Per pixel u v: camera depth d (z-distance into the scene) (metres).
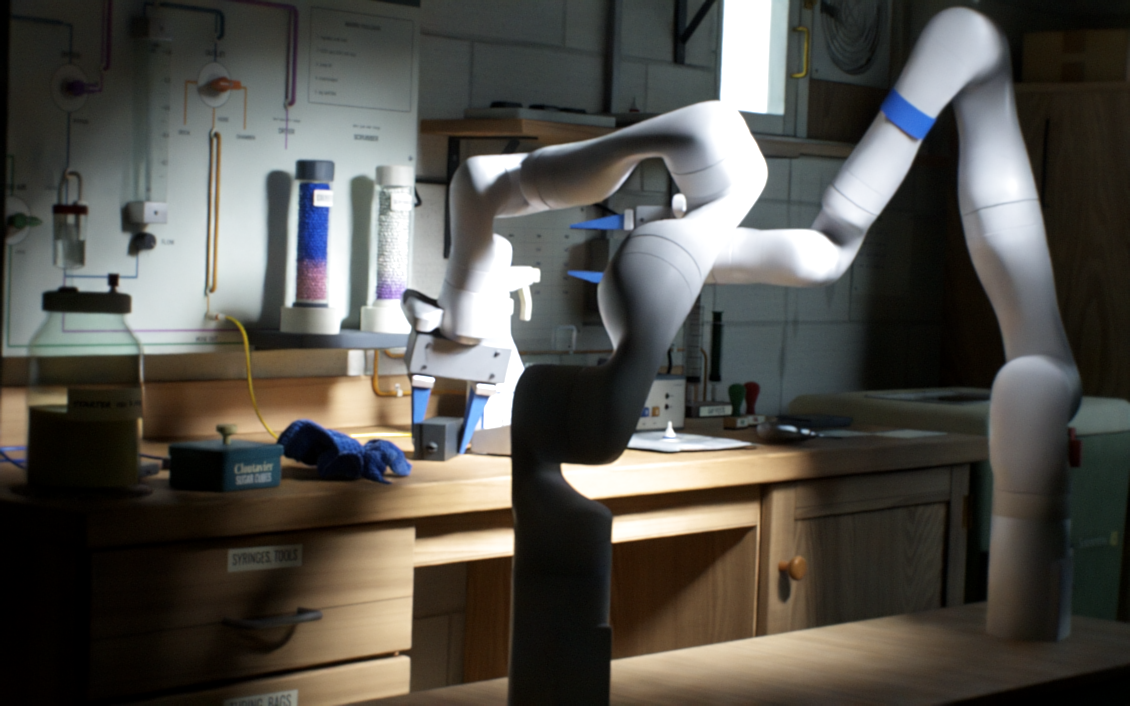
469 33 3.271
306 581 2.354
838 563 3.133
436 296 3.251
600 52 3.500
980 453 3.367
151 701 2.205
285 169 2.863
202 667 2.252
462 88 3.267
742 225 3.811
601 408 2.095
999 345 4.242
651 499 2.826
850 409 3.644
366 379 3.130
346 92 2.936
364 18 2.953
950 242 4.304
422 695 2.257
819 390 4.018
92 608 2.143
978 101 2.795
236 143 2.798
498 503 2.549
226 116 2.783
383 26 2.980
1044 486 2.704
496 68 3.320
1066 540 2.726
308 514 2.325
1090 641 2.724
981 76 2.747
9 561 2.214
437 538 2.532
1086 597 3.832
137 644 2.187
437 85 3.227
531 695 2.124
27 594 2.197
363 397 3.127
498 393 2.990
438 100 3.230
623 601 3.149
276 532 2.321
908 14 4.312
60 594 2.166
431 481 2.475
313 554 2.359
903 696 2.343
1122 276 4.086
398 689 2.469
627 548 3.144
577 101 3.464
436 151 3.233
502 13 3.323
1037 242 2.733
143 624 2.191
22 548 2.201
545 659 2.117
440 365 2.700
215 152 2.773
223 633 2.270
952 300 4.303
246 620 2.254
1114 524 3.888
